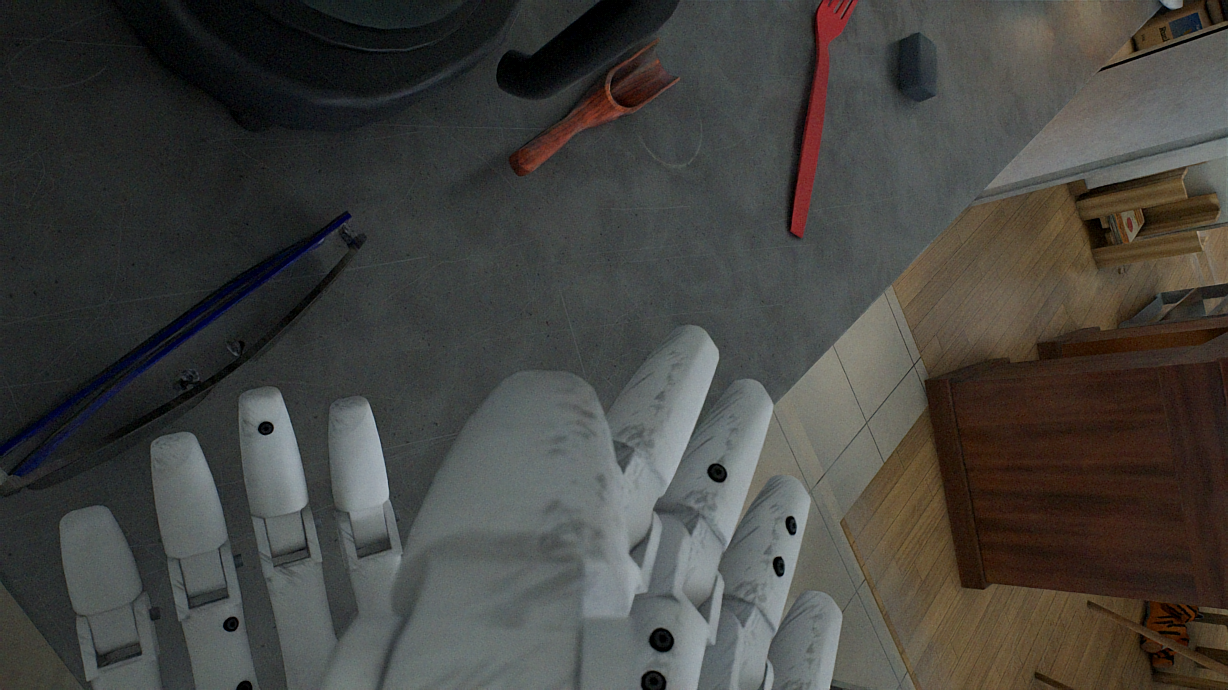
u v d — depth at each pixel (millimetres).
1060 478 2110
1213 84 2325
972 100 713
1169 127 2238
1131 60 2884
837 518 2008
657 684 112
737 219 491
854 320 559
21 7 269
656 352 138
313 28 288
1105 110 2578
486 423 58
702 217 471
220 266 300
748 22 520
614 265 424
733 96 502
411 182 354
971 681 2321
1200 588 1908
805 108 550
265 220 312
